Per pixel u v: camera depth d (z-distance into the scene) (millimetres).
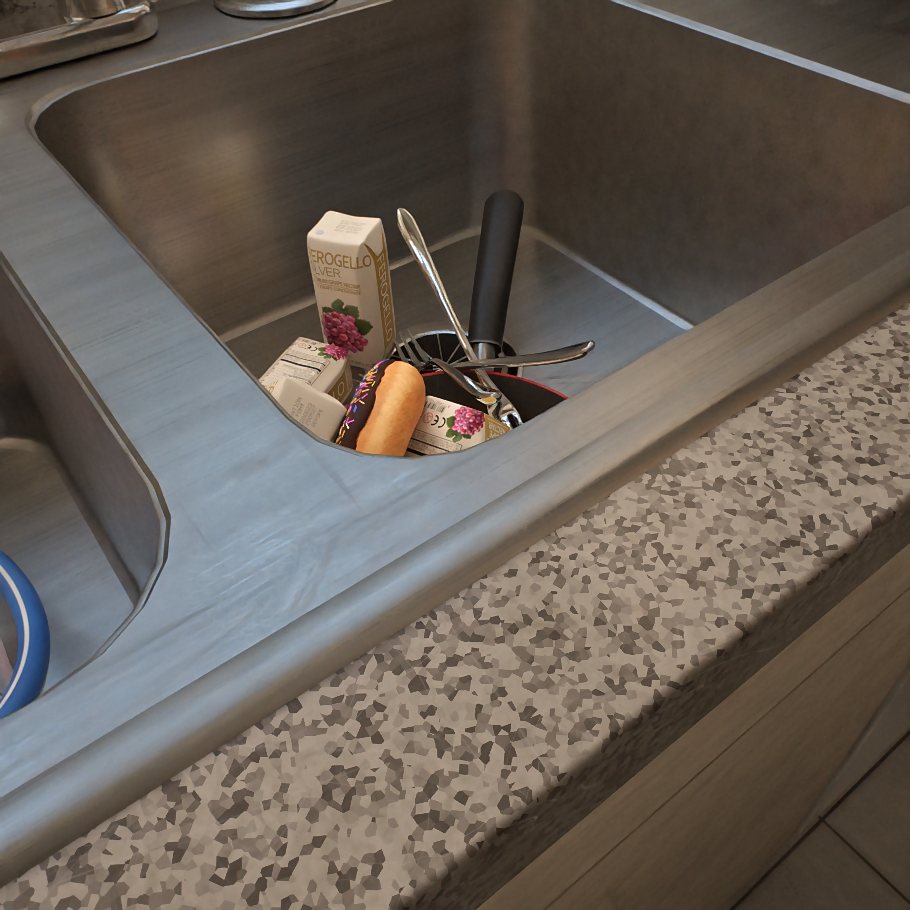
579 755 191
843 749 746
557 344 598
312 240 520
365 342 562
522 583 224
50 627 445
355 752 193
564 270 663
